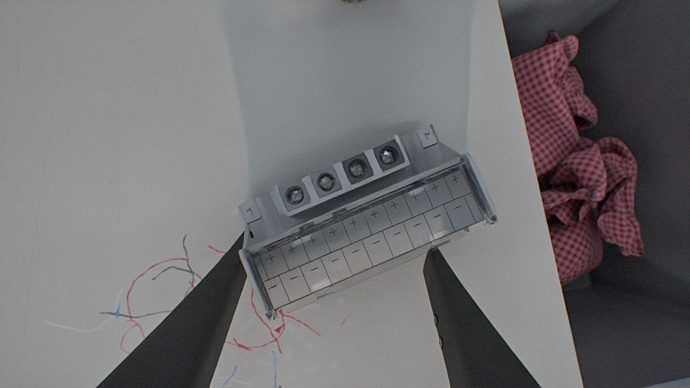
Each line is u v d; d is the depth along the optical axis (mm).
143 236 157
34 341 155
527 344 156
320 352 156
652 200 693
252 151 159
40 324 155
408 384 155
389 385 155
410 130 160
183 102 160
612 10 699
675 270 674
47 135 159
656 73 637
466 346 101
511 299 157
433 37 162
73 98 160
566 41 593
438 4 163
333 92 161
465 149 160
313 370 155
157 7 162
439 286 124
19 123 159
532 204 159
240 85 160
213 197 158
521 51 868
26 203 158
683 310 671
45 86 160
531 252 158
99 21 161
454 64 162
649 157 682
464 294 119
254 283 119
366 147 160
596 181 580
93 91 160
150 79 160
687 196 625
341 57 161
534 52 613
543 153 644
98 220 157
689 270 647
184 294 156
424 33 162
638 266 755
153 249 157
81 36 161
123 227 157
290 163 159
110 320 156
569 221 660
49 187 158
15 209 157
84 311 156
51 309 156
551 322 157
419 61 162
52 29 161
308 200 131
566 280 734
